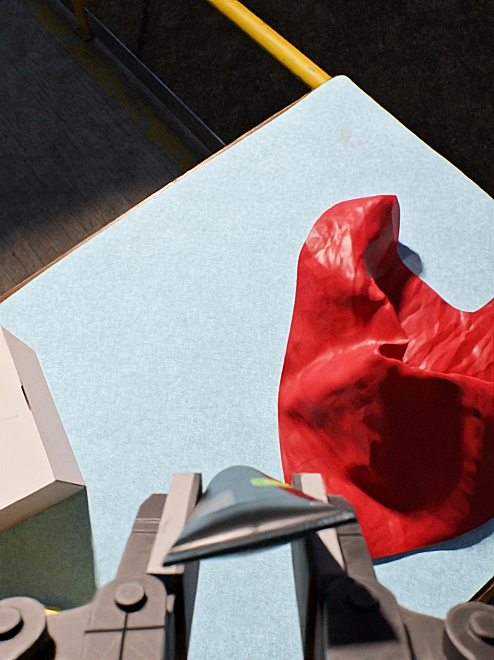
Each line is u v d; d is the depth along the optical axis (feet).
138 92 5.567
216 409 1.576
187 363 1.634
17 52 5.891
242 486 0.331
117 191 5.100
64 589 1.410
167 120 5.403
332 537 0.324
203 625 1.365
